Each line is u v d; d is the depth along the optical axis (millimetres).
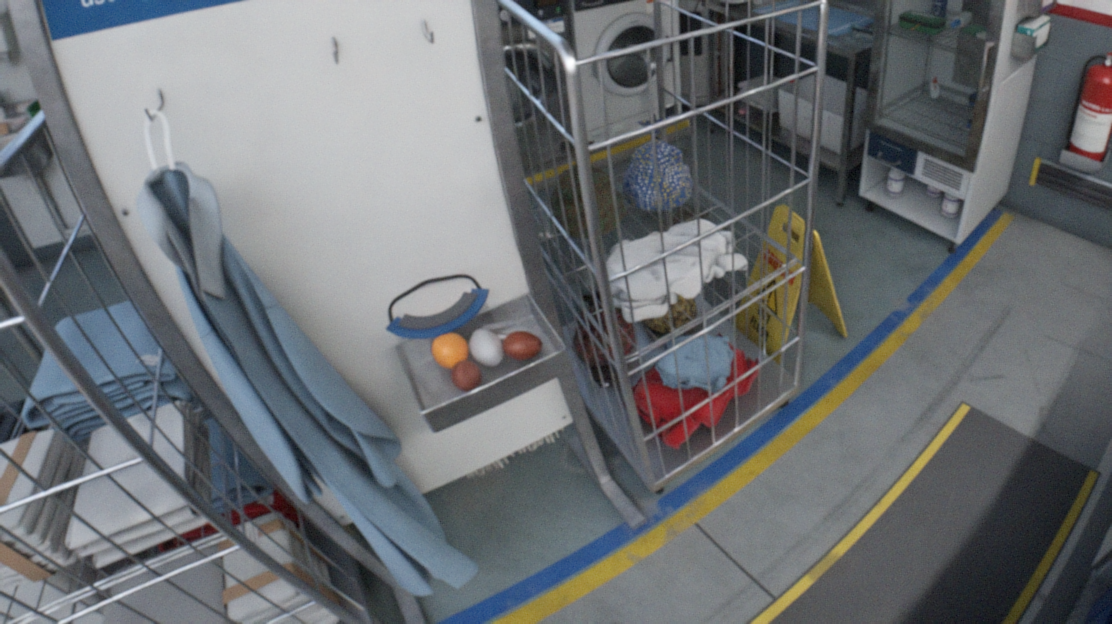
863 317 2009
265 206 585
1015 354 1762
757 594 935
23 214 1053
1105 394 1505
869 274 2260
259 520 569
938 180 2339
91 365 432
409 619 651
